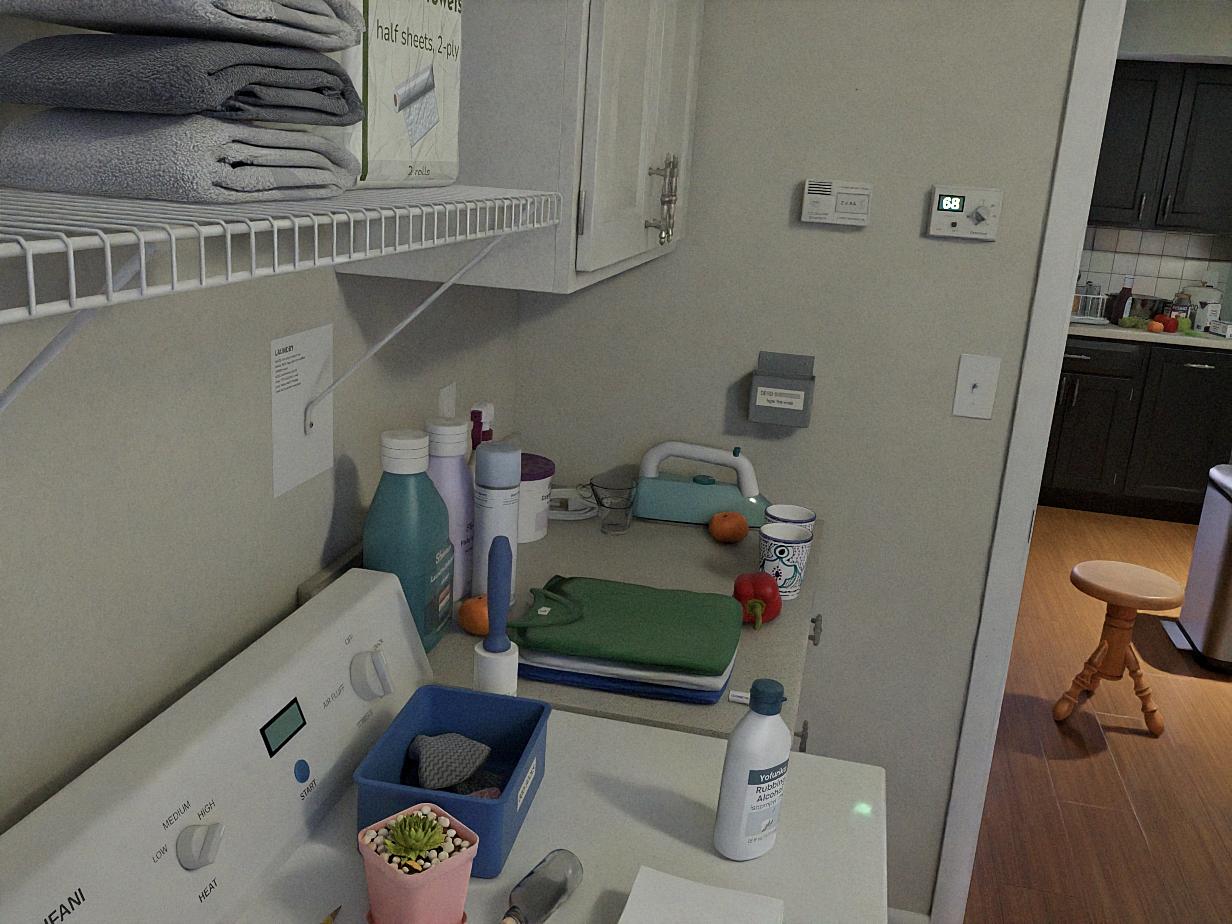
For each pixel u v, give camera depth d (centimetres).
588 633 142.8
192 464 114.0
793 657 152.0
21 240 47.4
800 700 223.4
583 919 96.7
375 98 101.6
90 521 99.4
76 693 100.5
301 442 136.2
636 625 146.8
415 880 88.2
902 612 214.0
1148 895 253.6
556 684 139.8
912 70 189.6
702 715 134.6
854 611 216.1
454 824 95.6
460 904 93.7
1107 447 526.8
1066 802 289.2
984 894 250.0
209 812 92.8
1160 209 522.5
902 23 188.1
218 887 91.6
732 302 206.5
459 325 185.5
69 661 99.0
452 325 182.3
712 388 211.5
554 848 106.2
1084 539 502.5
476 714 118.0
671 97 172.5
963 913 231.0
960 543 208.0
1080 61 182.0
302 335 133.2
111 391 100.1
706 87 198.0
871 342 202.5
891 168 194.3
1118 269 562.9
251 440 124.8
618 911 98.0
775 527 175.2
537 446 222.6
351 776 113.9
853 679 219.7
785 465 212.0
